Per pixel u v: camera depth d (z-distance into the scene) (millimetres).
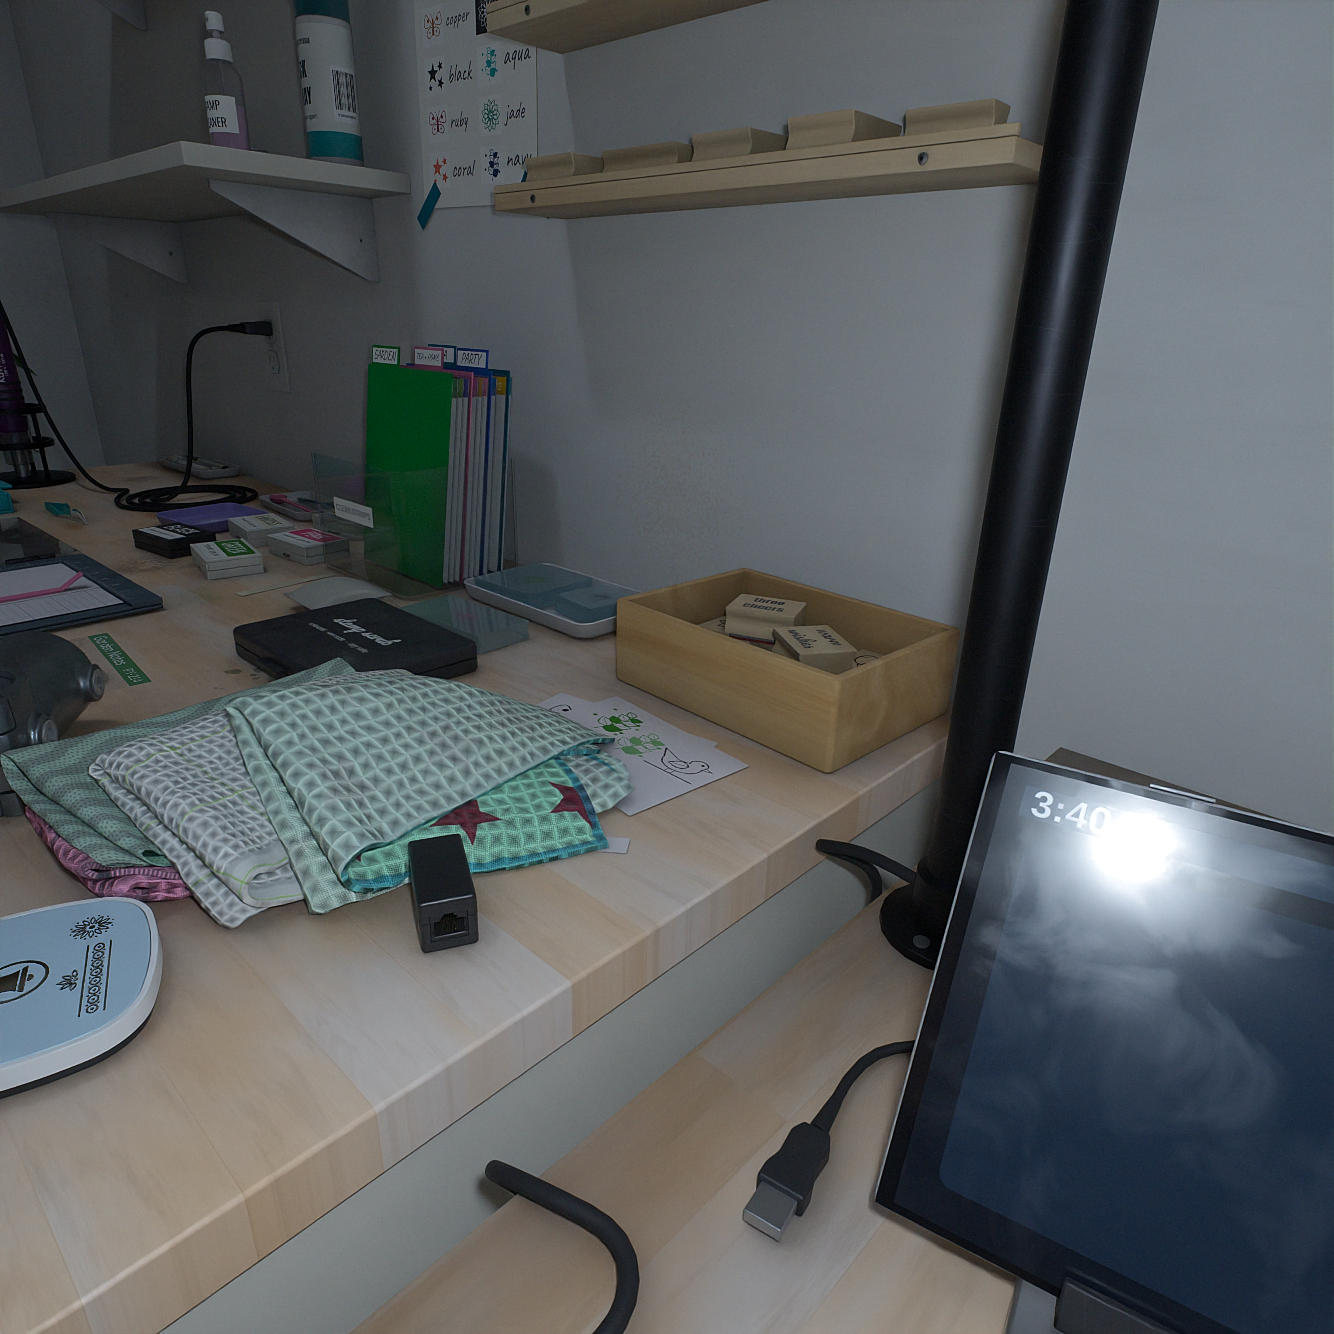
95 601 731
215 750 417
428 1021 322
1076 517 529
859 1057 324
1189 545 492
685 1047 430
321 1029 317
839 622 632
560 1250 255
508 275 827
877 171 484
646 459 764
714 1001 438
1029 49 484
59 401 1771
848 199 577
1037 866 249
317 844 382
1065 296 284
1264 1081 216
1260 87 421
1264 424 454
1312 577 456
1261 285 440
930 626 578
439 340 928
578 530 851
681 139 655
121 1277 236
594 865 416
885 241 567
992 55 497
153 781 383
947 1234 238
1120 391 496
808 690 498
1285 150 420
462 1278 247
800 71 578
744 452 689
